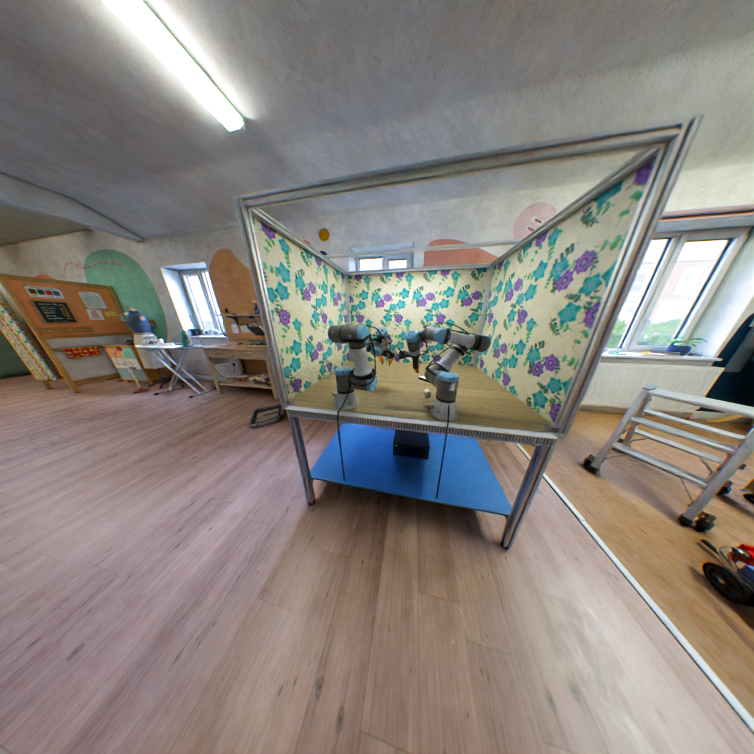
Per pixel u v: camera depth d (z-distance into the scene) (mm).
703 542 882
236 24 898
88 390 3003
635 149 393
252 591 754
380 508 1094
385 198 1916
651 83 1098
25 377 3743
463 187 1755
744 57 989
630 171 455
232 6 845
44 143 1487
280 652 613
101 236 2877
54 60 1013
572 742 475
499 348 1139
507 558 855
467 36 939
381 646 623
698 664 580
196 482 1271
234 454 1542
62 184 1934
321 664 591
